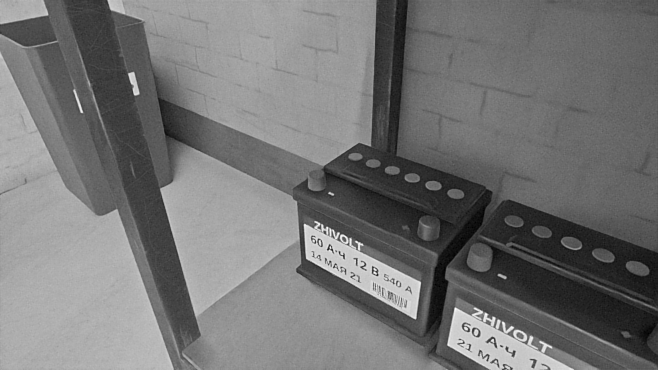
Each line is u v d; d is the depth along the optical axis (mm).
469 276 510
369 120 994
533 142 776
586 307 468
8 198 1348
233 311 697
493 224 568
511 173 829
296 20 1001
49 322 957
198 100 1412
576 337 451
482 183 879
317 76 1036
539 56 708
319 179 647
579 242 533
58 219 1255
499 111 791
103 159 478
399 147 973
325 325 670
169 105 1547
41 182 1417
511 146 805
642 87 638
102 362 873
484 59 767
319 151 1148
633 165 691
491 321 521
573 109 710
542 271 512
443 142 895
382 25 785
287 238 1161
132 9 1424
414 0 801
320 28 967
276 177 1324
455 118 853
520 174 818
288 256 796
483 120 818
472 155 865
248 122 1292
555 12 666
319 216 659
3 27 1147
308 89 1074
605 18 630
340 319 678
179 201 1311
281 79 1120
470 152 865
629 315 458
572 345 464
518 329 500
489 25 736
